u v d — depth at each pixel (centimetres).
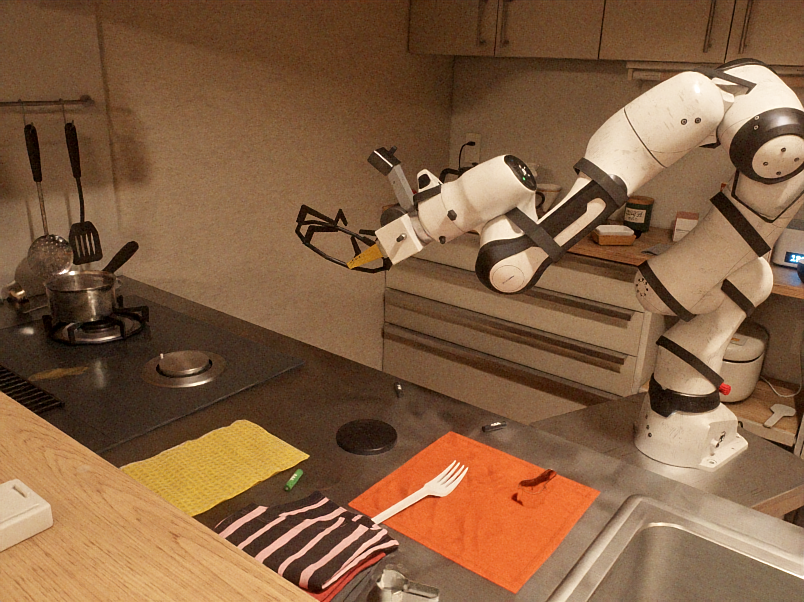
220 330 147.8
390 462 103.0
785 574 83.7
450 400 122.4
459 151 289.6
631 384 223.4
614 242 218.6
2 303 160.2
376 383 127.7
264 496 94.0
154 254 190.3
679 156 97.8
